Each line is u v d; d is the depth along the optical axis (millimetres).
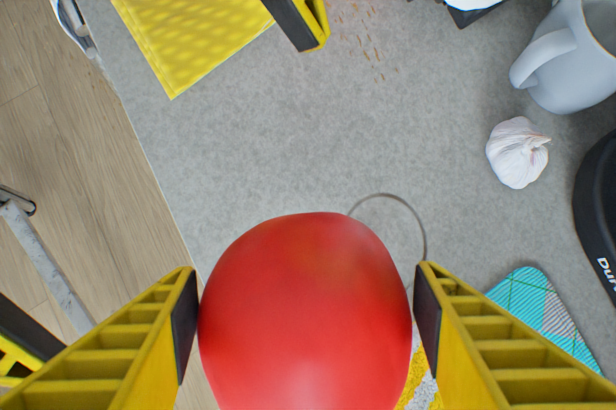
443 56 439
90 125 1340
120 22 426
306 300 111
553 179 426
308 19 127
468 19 420
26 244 1143
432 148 424
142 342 105
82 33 631
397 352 122
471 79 437
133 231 1300
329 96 426
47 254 1148
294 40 138
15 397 85
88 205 1304
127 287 1276
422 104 430
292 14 127
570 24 356
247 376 111
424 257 407
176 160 409
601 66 351
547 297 404
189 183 407
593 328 406
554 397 89
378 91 430
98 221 1299
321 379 111
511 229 416
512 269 411
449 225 414
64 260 1278
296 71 428
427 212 414
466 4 412
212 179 408
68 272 1273
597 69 355
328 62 431
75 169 1318
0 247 1274
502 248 413
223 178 409
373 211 412
